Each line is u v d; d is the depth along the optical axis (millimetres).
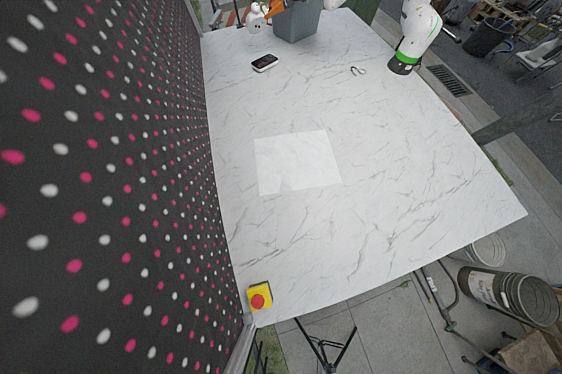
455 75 1803
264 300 398
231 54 857
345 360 923
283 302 453
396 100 698
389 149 610
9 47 103
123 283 154
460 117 1454
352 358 924
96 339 114
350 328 986
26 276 89
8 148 95
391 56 817
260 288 422
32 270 92
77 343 102
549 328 797
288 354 949
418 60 729
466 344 905
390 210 531
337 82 743
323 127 651
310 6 726
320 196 557
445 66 1865
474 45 1867
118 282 149
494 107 1591
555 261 1036
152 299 182
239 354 297
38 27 125
